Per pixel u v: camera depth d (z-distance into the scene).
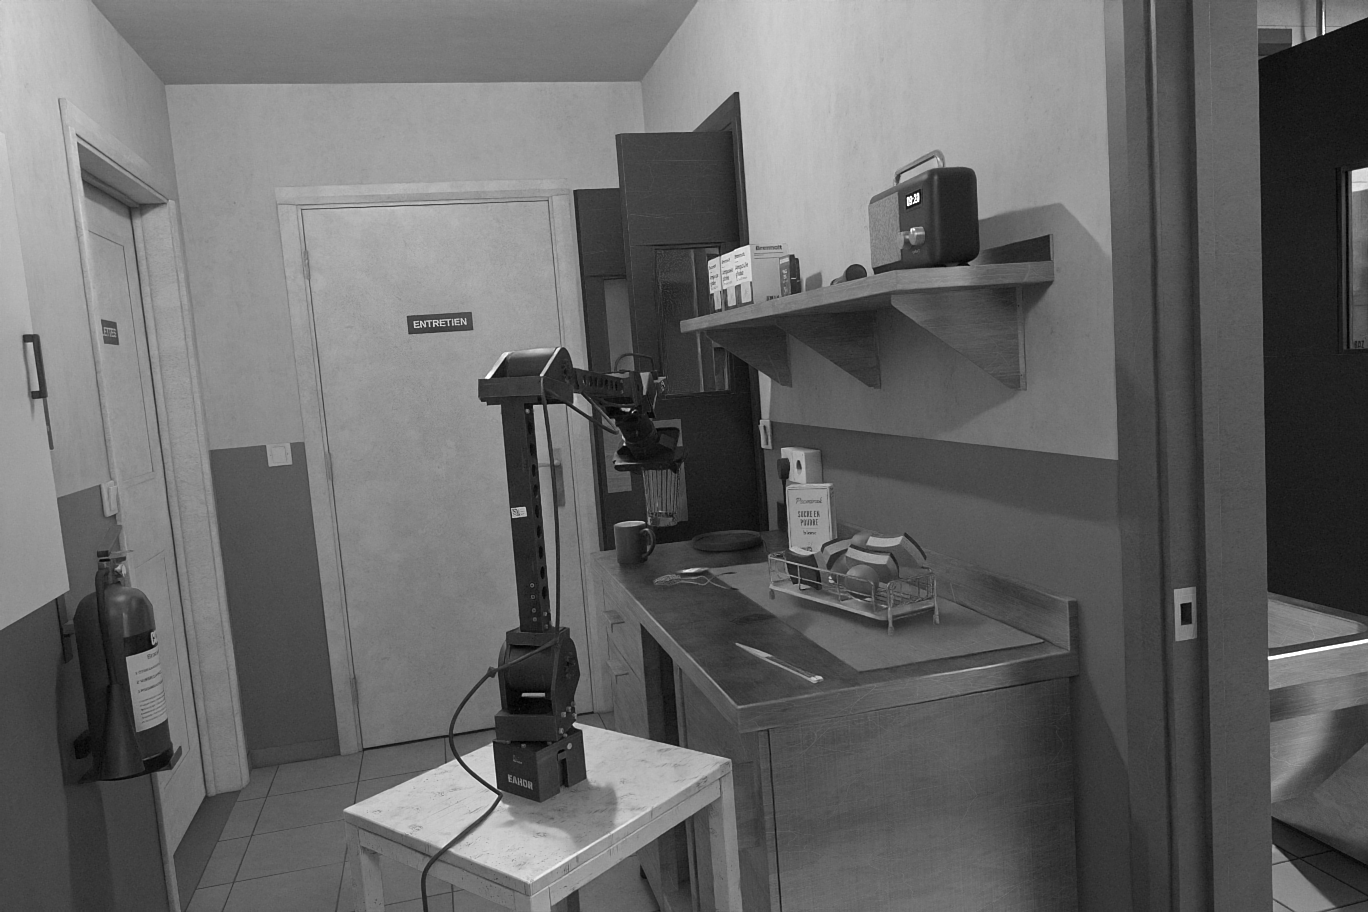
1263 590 1.345
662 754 1.368
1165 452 1.292
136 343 3.187
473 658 3.878
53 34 2.369
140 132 3.069
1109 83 1.303
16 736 1.790
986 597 1.727
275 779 3.586
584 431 3.900
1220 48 1.260
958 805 1.483
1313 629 1.681
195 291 3.530
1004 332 1.577
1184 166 1.261
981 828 1.496
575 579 3.954
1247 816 1.368
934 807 1.473
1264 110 2.516
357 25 3.032
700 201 2.852
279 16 2.911
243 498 3.625
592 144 3.837
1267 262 2.553
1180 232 1.267
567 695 1.297
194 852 3.056
